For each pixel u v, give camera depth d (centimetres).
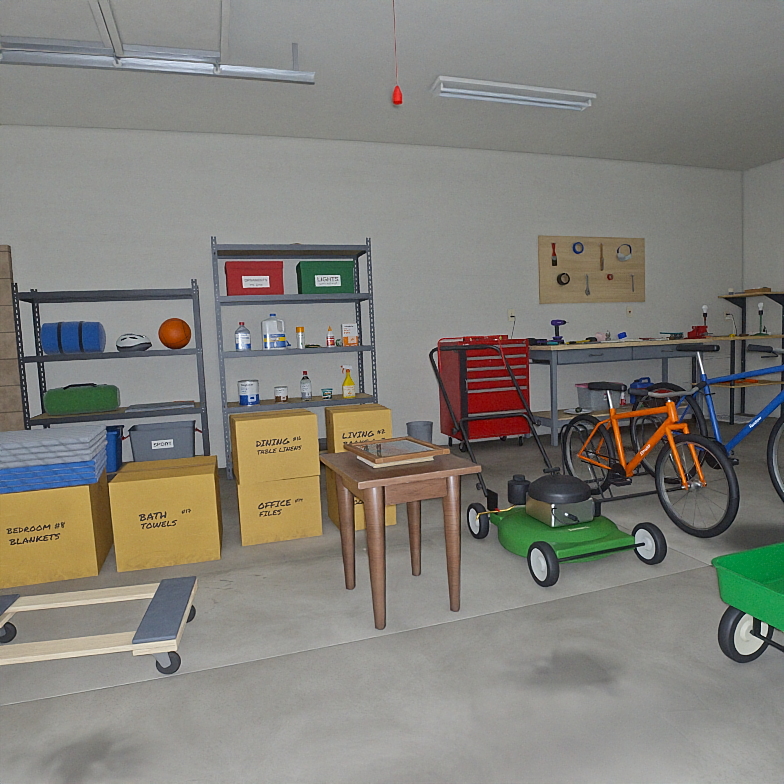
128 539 257.5
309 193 478.2
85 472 251.7
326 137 474.6
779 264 585.0
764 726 138.0
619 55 347.4
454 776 128.5
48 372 428.9
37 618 213.5
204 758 137.1
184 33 276.6
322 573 248.6
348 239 491.2
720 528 254.3
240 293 428.5
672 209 592.5
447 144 505.2
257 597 227.0
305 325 485.8
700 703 148.9
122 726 149.7
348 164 486.1
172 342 419.4
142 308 445.9
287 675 172.0
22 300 394.0
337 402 450.7
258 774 131.3
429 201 510.7
